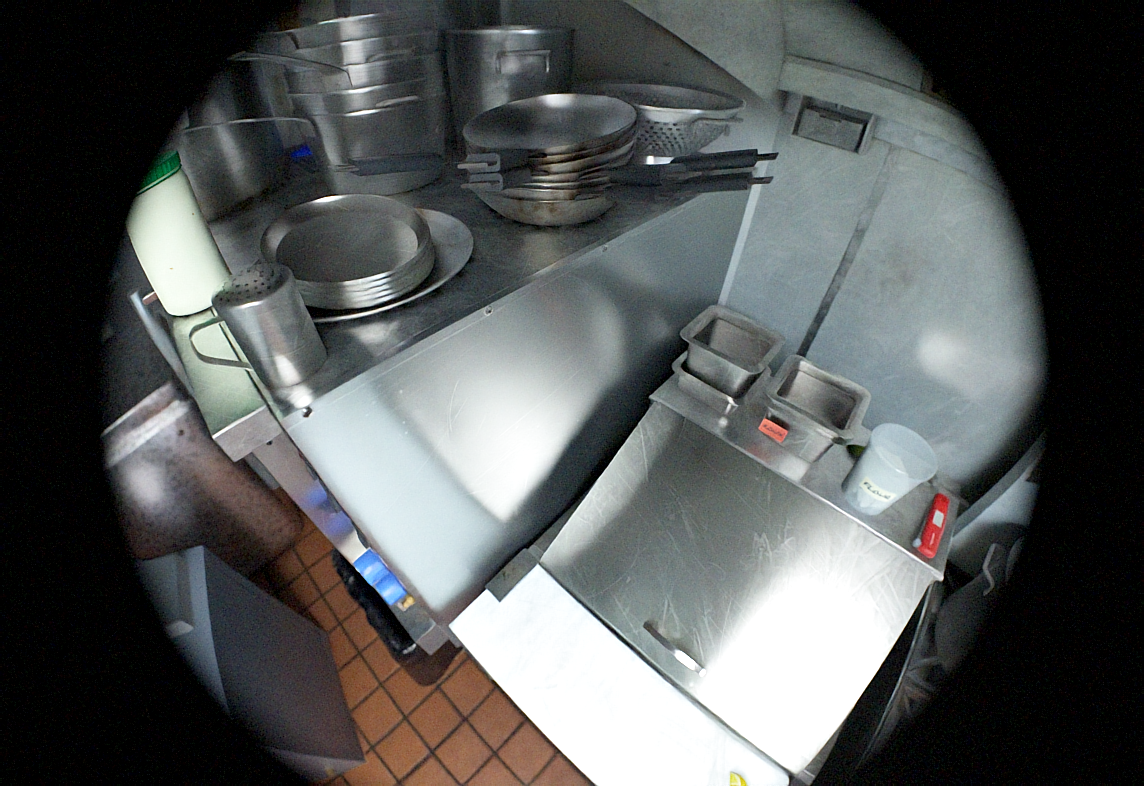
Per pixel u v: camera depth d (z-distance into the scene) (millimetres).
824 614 667
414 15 545
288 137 2822
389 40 536
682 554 778
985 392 783
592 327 672
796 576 705
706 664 694
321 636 1423
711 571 752
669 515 812
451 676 1422
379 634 1104
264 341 331
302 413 352
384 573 679
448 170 796
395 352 406
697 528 788
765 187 909
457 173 782
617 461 885
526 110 682
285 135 2848
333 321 428
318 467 397
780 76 705
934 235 722
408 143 654
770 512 759
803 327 1024
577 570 824
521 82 699
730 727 647
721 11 482
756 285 1054
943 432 893
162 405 1094
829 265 902
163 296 423
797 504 749
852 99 646
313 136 608
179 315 445
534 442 719
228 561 1474
